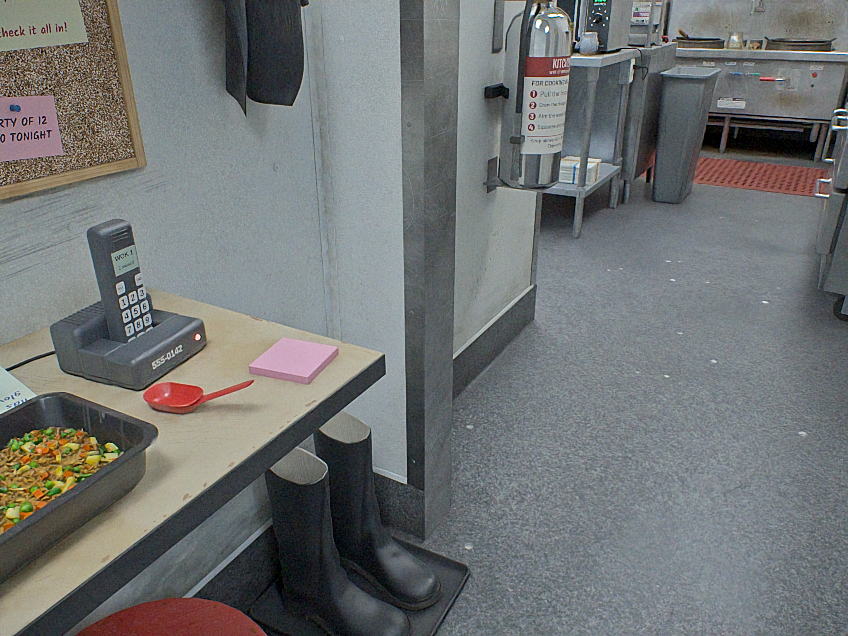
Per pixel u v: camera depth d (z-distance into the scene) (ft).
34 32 2.529
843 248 8.104
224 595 4.302
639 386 7.180
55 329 2.406
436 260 4.271
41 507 1.688
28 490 1.772
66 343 2.407
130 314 2.466
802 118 16.798
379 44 3.736
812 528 5.242
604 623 4.450
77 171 2.787
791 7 18.317
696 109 12.642
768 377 7.341
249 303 3.951
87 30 2.707
